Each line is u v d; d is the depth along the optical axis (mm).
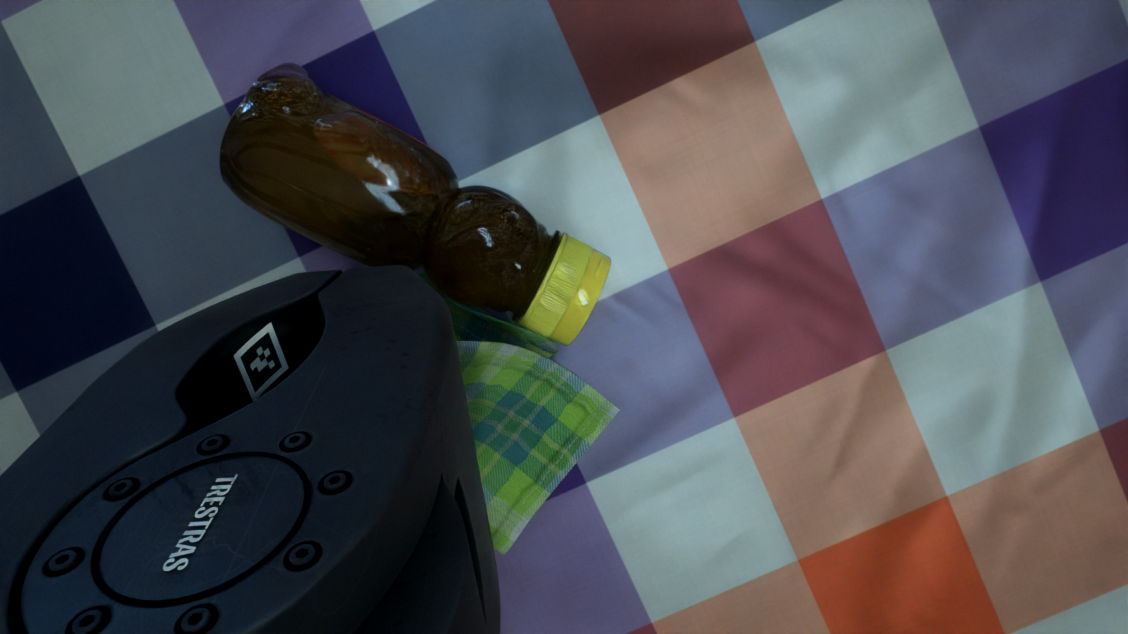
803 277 305
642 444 313
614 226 304
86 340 312
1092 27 292
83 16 299
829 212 302
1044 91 295
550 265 265
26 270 310
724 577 318
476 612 104
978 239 302
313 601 83
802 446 312
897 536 315
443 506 110
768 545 316
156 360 129
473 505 142
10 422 317
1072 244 301
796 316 306
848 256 303
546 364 298
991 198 300
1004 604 317
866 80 296
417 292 154
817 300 305
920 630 319
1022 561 315
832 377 309
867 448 311
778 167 300
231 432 109
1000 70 295
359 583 90
